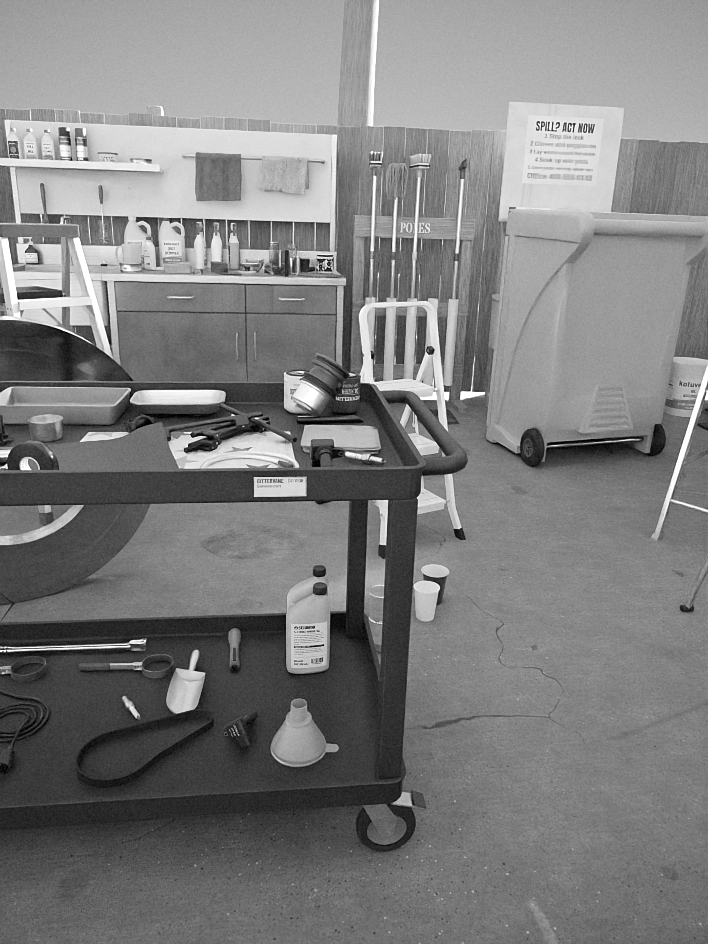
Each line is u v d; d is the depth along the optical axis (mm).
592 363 3802
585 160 4732
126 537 2551
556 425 3836
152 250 4338
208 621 1966
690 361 5044
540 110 4602
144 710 1670
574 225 3395
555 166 4722
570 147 4695
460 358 5070
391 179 4625
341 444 1438
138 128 4414
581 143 4695
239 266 4614
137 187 4519
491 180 4914
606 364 3833
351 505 1855
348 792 1412
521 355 3980
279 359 4350
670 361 3934
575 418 3860
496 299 4840
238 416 1505
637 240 3641
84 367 2310
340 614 2007
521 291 3897
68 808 1348
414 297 5110
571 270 3555
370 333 4852
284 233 4870
